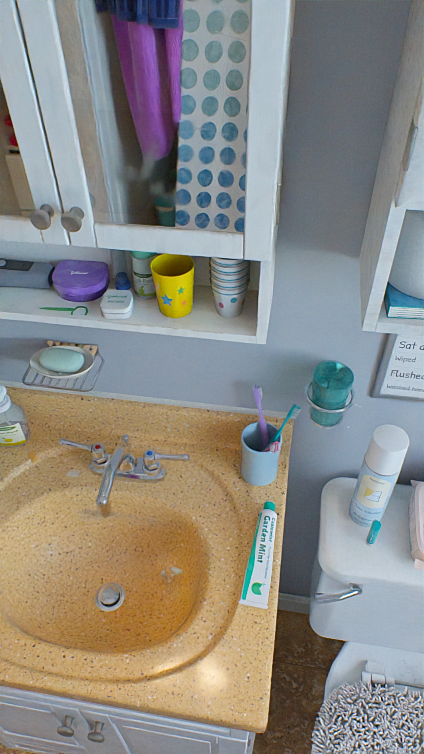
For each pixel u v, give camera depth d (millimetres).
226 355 984
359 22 599
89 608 1056
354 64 628
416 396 972
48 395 1117
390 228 589
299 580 1559
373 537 996
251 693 815
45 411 1151
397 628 1154
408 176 528
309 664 1582
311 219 772
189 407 1089
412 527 1007
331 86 648
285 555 1469
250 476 1048
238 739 918
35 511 1064
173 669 848
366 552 1011
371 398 1002
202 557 997
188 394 1075
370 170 710
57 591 1070
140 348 1007
